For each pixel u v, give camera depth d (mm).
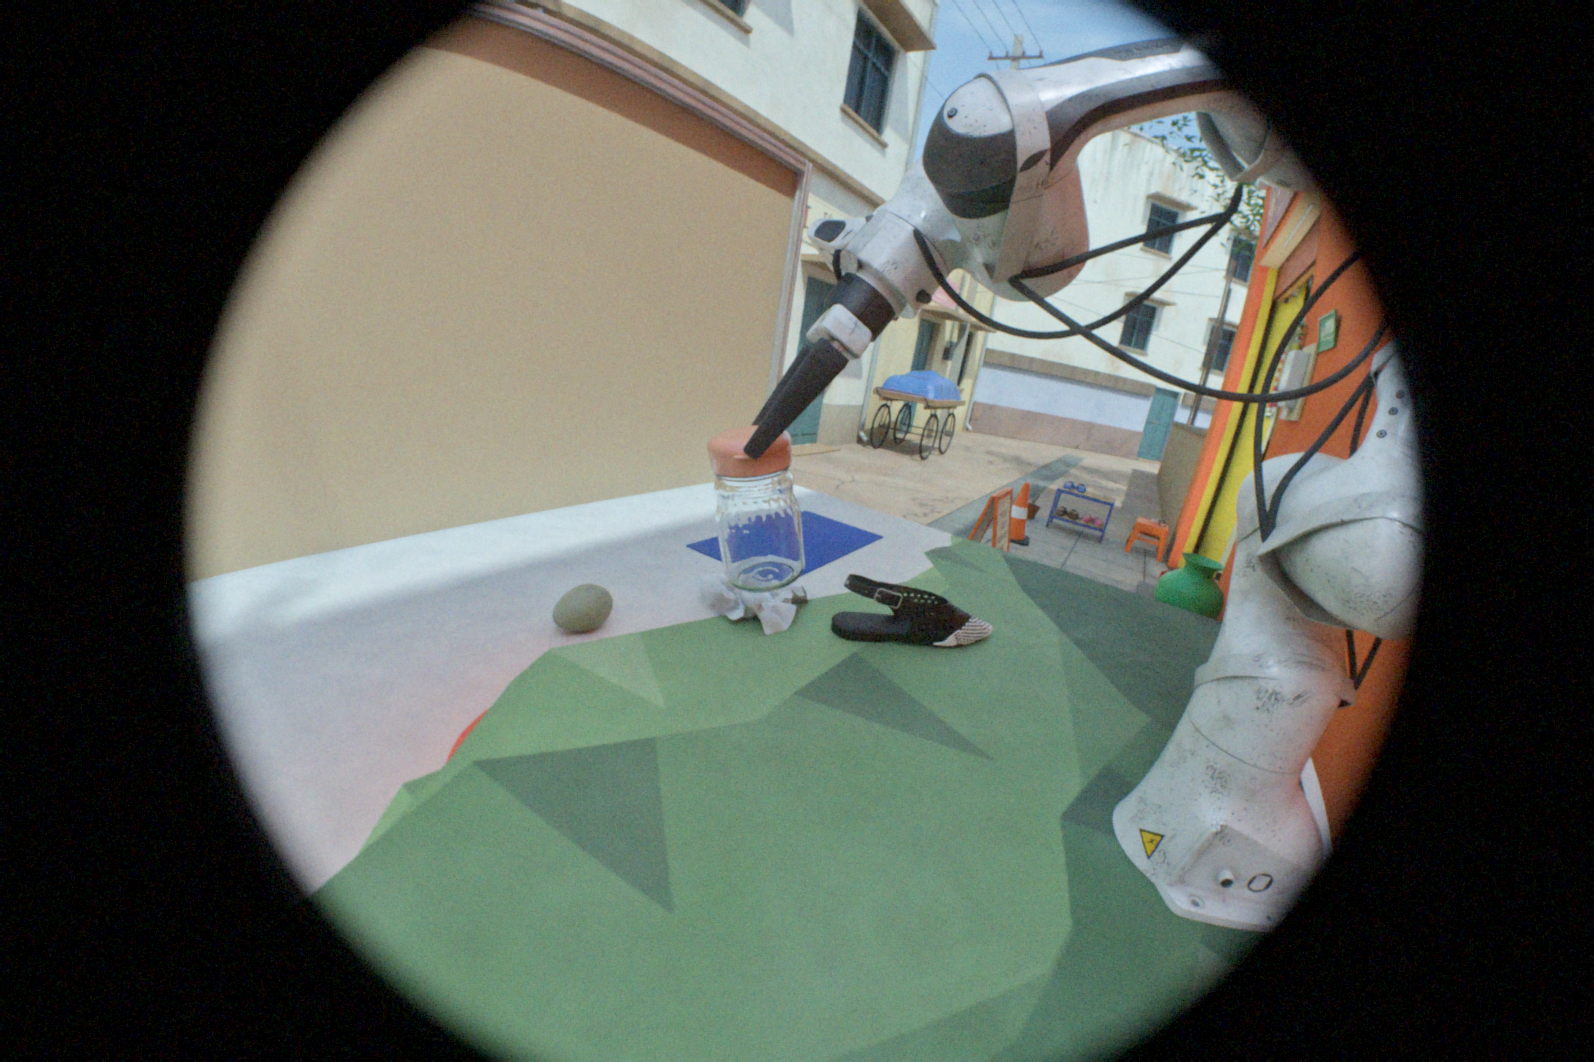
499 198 808
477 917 323
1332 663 365
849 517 1364
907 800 499
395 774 418
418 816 386
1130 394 13106
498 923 323
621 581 836
